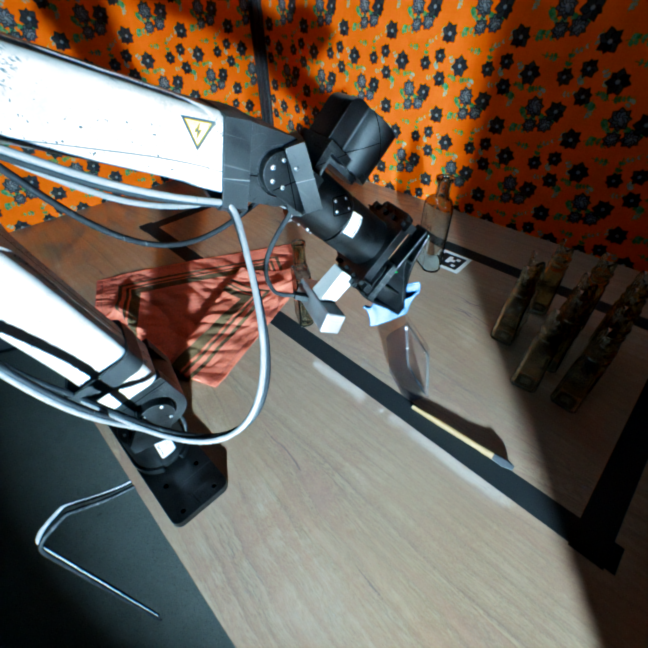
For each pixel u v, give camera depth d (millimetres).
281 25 1055
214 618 1072
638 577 363
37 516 1294
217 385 549
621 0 579
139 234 901
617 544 384
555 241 824
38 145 221
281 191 305
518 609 346
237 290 714
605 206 727
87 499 424
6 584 1146
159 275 767
